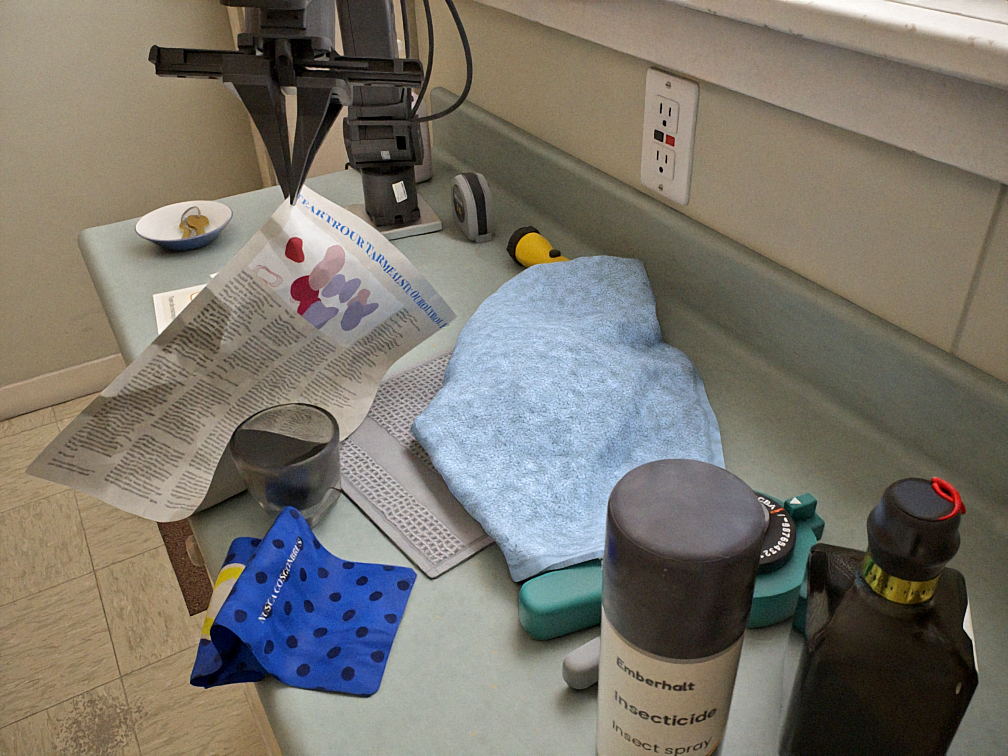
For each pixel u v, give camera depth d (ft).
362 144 3.018
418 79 1.859
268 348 2.067
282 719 1.602
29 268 6.951
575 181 3.047
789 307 2.320
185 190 7.270
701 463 1.111
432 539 1.943
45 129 6.528
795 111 2.116
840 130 2.070
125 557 6.037
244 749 4.799
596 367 2.255
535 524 1.903
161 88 6.793
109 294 2.967
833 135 2.092
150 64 6.671
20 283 6.973
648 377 2.276
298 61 1.802
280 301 1.972
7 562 6.037
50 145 6.597
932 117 1.802
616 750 1.244
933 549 1.220
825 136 2.114
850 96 1.961
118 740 4.872
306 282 1.977
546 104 3.167
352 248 2.037
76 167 6.763
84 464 1.943
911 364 2.029
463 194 3.129
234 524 2.016
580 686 1.586
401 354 2.454
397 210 3.236
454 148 3.818
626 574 1.038
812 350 2.295
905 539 1.224
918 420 2.062
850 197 2.106
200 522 2.040
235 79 1.754
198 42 6.765
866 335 2.121
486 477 1.995
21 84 6.309
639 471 1.102
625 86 2.732
